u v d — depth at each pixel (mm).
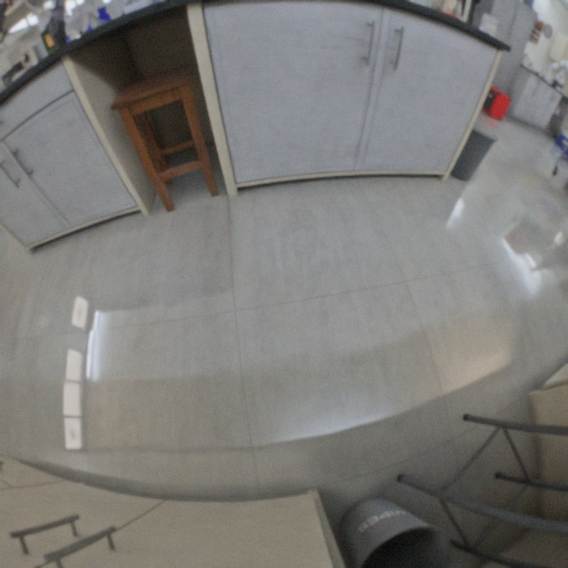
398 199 1070
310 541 257
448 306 804
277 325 800
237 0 381
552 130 2112
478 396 635
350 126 837
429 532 317
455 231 977
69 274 933
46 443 557
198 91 1018
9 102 345
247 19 442
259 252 939
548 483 242
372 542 298
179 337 786
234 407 679
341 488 548
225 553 233
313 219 1011
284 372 727
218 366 740
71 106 502
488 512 216
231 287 871
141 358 750
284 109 748
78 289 890
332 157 970
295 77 641
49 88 403
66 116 523
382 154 973
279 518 362
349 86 681
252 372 730
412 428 617
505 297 805
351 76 645
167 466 581
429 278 863
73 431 602
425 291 838
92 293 878
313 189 1102
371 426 634
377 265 897
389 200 1066
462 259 902
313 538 266
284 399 688
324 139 884
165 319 818
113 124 699
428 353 728
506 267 877
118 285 892
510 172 1286
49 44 284
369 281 866
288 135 850
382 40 511
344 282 867
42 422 597
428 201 1069
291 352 757
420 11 376
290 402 683
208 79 596
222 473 579
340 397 683
